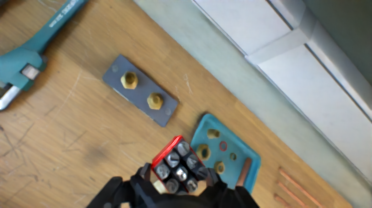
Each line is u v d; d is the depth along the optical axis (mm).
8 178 293
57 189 315
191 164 190
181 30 409
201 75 460
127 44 398
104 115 361
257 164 469
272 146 519
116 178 158
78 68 354
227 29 274
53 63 339
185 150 190
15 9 328
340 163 461
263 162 499
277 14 212
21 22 329
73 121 339
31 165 306
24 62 305
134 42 405
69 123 336
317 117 313
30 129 313
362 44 221
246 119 496
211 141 441
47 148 318
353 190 535
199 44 412
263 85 394
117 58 365
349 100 248
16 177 297
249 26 247
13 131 304
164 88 417
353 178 482
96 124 353
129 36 403
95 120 353
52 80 335
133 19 412
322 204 551
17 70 300
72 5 350
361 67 243
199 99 448
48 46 340
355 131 287
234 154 461
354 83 238
